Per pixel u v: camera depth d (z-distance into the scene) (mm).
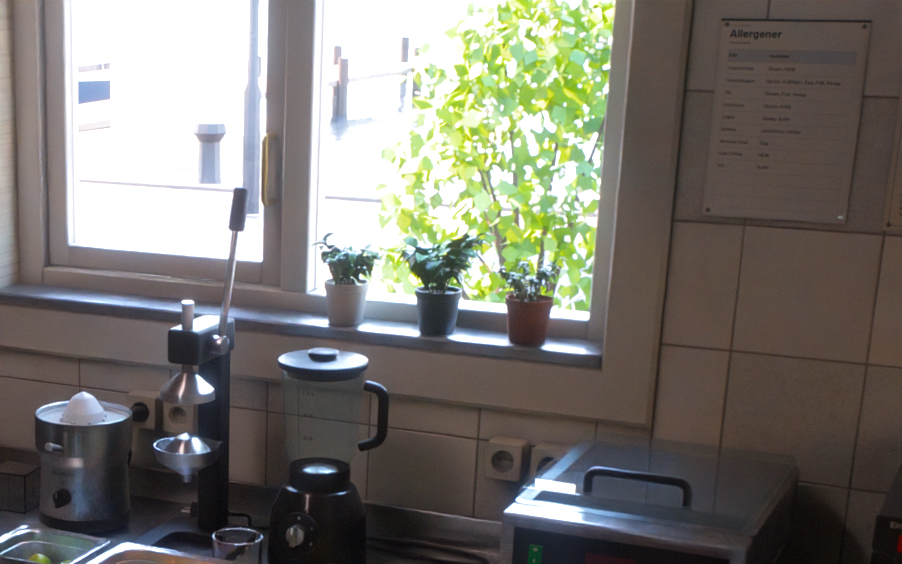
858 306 2611
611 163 2833
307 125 3075
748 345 2706
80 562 2830
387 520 3084
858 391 2645
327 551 2854
